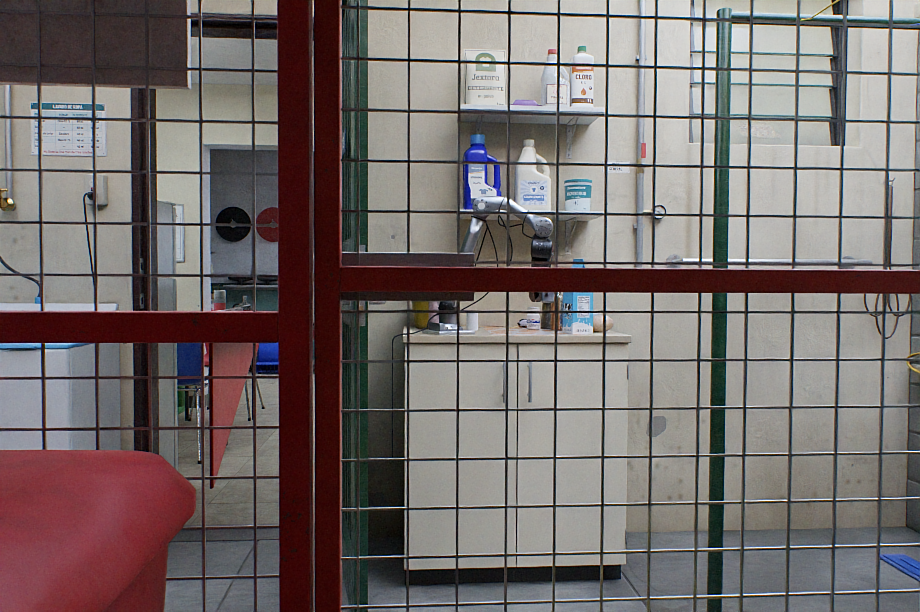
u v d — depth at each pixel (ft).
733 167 2.391
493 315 9.667
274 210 28.287
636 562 8.809
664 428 9.895
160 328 2.218
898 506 10.189
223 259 28.280
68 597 1.210
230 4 9.277
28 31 2.229
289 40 2.219
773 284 2.378
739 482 10.001
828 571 8.561
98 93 9.188
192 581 8.188
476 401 7.948
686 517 9.960
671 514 9.942
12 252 9.174
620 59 9.684
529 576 8.219
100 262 9.261
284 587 2.272
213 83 19.181
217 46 16.163
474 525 7.992
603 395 2.374
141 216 9.352
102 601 1.312
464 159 9.108
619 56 9.682
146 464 1.779
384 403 9.594
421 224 9.553
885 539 9.646
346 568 7.800
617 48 9.677
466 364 7.926
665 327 9.852
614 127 9.707
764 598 7.817
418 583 8.125
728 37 6.471
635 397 9.852
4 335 2.184
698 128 10.206
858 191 9.993
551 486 8.043
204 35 9.703
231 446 14.906
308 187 2.240
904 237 10.067
